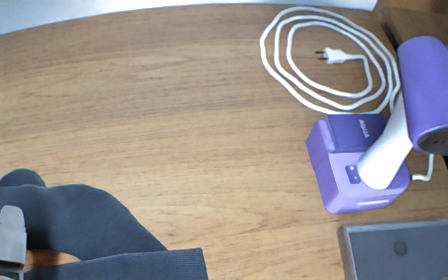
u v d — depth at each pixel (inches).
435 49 12.71
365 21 26.15
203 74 24.46
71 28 25.34
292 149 23.38
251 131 23.59
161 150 23.25
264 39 25.25
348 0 25.71
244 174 22.98
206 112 23.83
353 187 20.10
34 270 21.50
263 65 24.72
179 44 25.00
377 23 26.18
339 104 23.95
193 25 25.42
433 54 12.64
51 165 23.02
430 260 21.69
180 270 21.16
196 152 23.24
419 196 22.91
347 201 20.57
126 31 25.25
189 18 25.57
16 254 15.65
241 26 25.48
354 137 20.56
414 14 24.88
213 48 24.96
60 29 25.34
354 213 22.57
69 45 24.98
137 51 24.84
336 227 22.37
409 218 22.57
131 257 21.03
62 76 24.39
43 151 23.21
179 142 23.37
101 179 22.84
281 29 25.52
